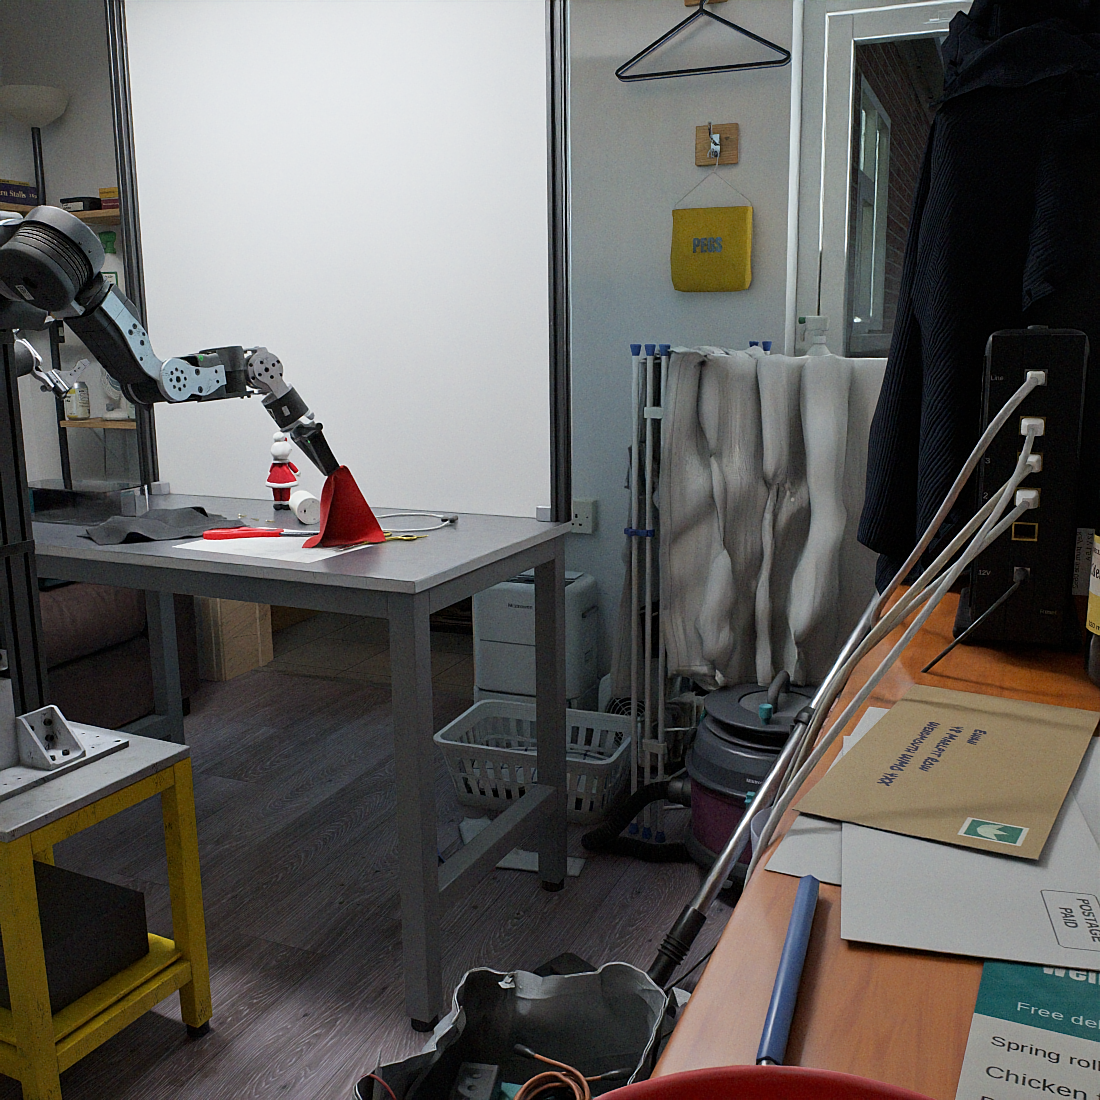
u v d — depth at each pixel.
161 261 2.324
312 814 2.476
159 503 2.287
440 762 2.772
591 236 2.716
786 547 2.198
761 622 2.183
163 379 1.481
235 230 2.226
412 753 1.602
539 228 1.942
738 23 2.487
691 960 1.881
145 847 2.320
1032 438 0.688
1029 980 0.382
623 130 2.637
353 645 3.829
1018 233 0.918
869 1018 0.365
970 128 0.918
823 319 2.572
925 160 0.964
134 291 2.332
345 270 2.131
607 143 2.658
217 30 2.159
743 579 2.195
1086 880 0.448
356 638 3.918
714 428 2.130
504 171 1.951
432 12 1.956
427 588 1.567
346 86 2.057
